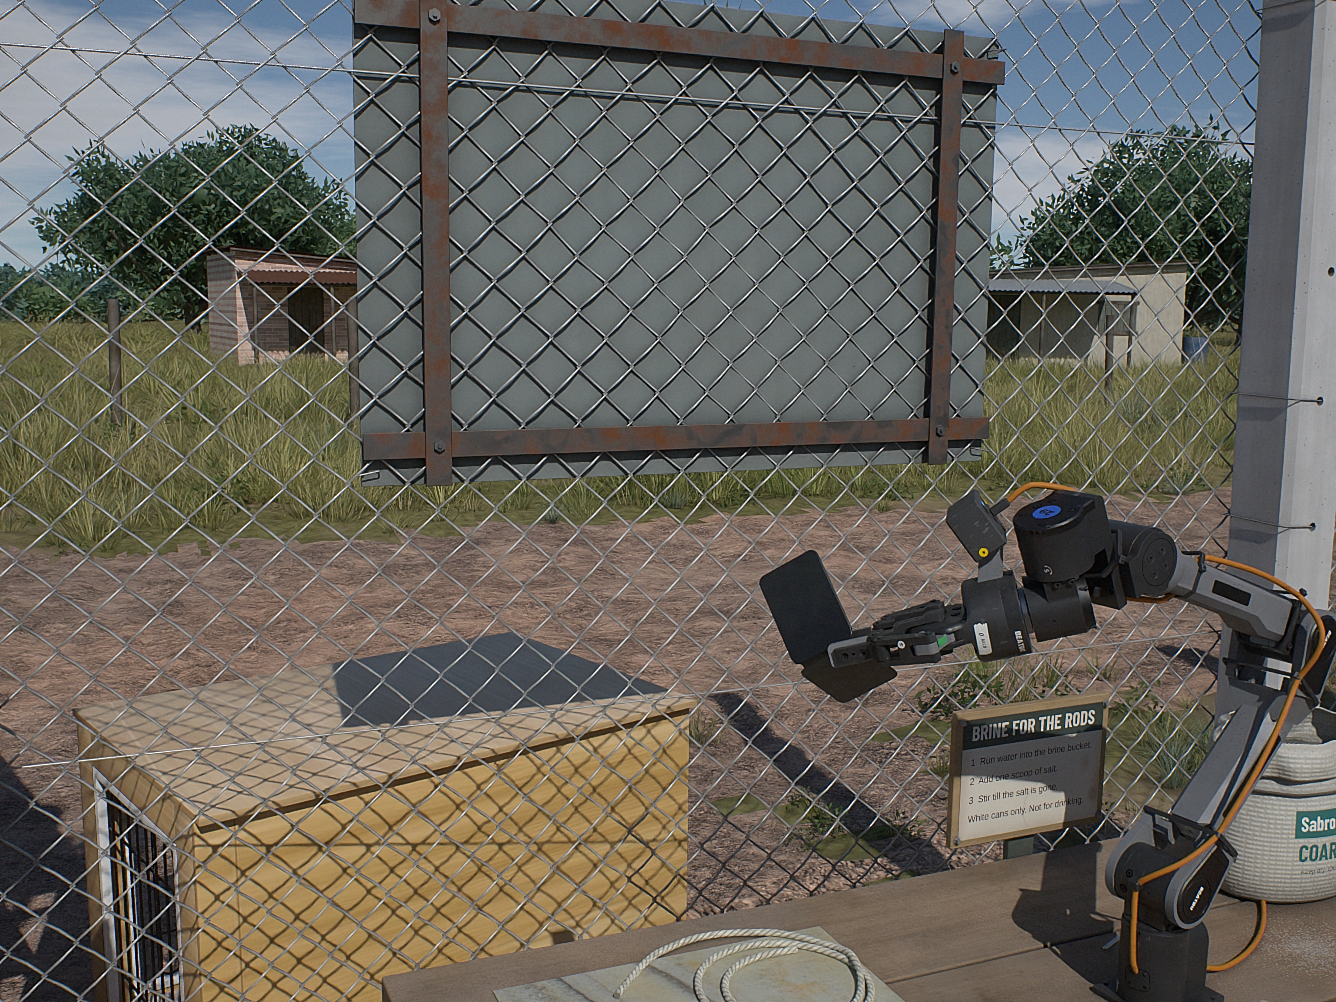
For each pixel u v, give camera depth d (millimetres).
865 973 1297
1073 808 1611
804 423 1762
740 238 1706
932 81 1786
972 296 1861
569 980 1291
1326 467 1987
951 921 1428
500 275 1579
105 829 2172
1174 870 1213
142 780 1948
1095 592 1133
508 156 1570
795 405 1772
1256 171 1981
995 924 1422
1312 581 2010
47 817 3440
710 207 1683
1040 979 1305
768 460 1768
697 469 1728
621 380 1668
